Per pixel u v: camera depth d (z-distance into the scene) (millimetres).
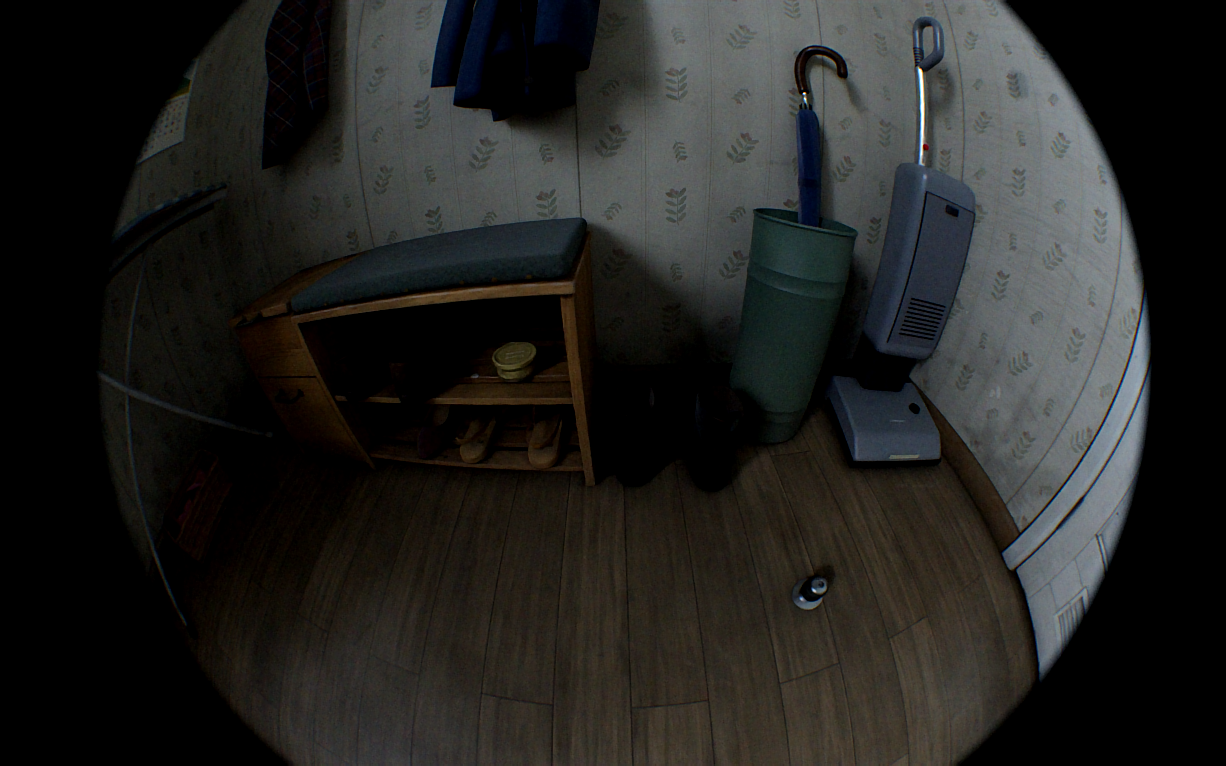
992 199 349
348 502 534
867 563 419
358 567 414
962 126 348
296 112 321
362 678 231
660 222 652
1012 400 368
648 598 433
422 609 380
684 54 445
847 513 519
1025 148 175
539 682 308
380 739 139
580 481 637
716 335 806
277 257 599
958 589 290
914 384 738
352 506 528
